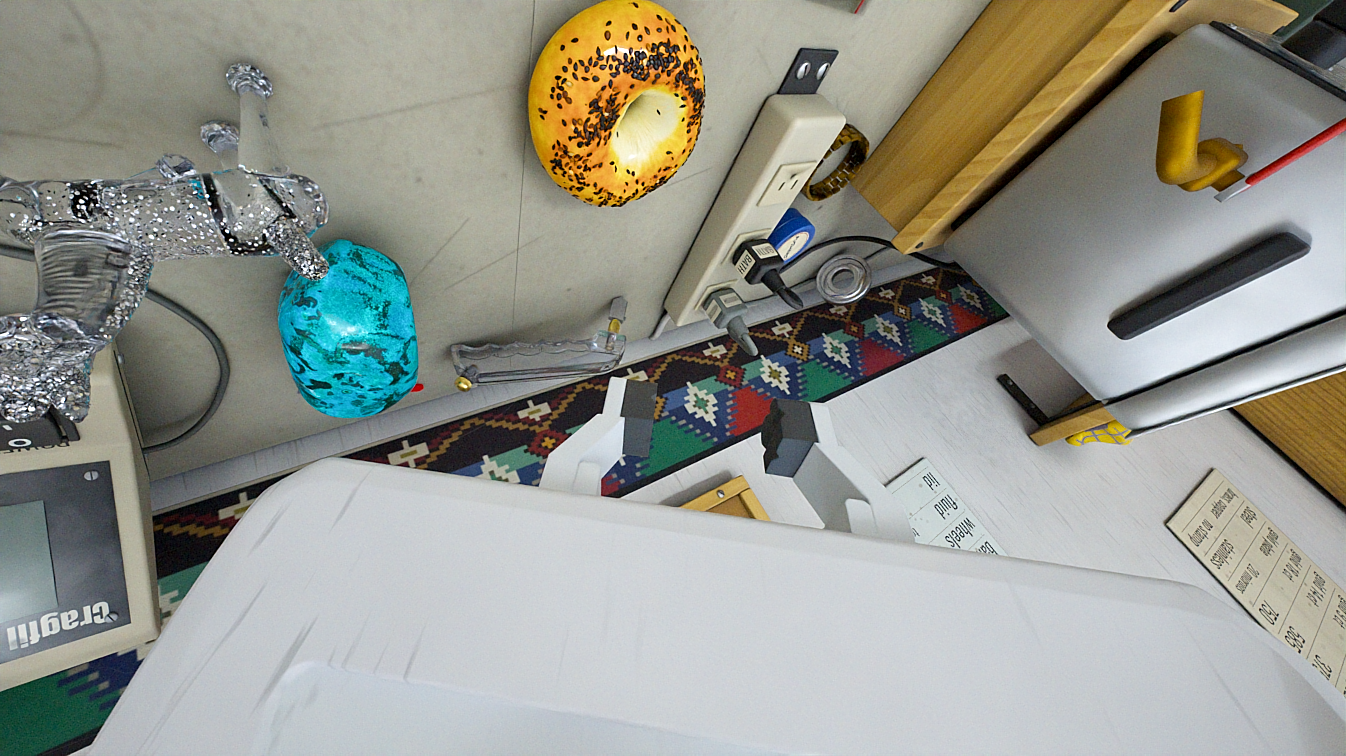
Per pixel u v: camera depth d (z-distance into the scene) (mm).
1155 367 283
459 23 170
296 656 70
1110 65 257
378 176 204
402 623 74
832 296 541
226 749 62
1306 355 235
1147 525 547
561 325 387
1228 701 70
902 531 97
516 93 202
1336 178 214
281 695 69
